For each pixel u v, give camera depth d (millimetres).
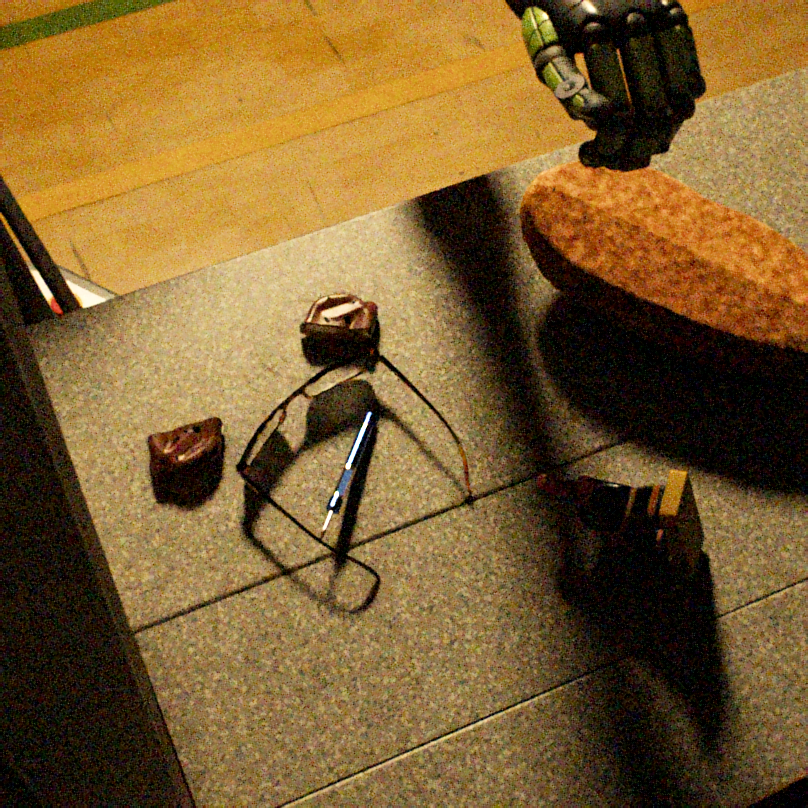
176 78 2338
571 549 987
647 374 1057
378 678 937
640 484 1014
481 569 977
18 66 2334
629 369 1059
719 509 1007
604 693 939
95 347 1046
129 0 2413
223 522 985
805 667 955
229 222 2206
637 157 762
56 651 429
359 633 951
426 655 946
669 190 1050
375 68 2368
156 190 2228
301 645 945
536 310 1080
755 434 1038
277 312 1068
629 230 1028
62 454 398
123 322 1057
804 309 1011
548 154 1152
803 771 921
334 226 1108
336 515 991
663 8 753
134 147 2266
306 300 1074
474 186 1133
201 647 941
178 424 1019
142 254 2170
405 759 912
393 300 1078
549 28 759
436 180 2264
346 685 934
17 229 1638
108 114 2295
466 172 2274
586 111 713
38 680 443
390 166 2273
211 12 2410
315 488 1000
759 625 967
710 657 955
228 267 1085
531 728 926
